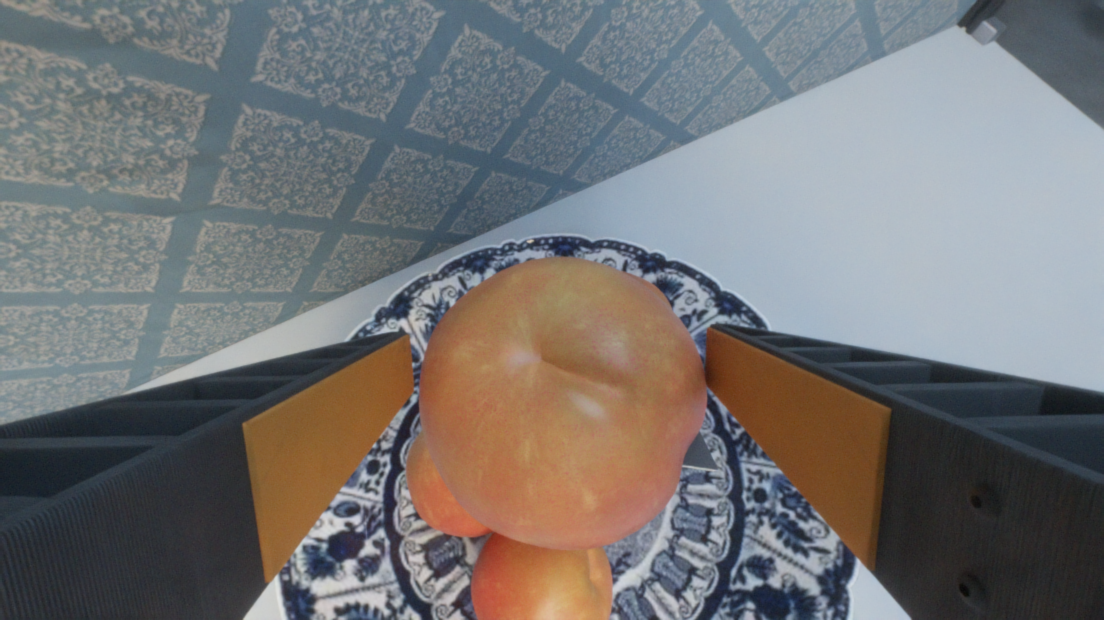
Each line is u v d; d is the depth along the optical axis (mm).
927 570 54
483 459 107
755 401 98
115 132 225
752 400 99
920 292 419
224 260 324
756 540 312
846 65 502
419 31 254
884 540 62
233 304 366
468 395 110
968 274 425
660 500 115
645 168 472
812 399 76
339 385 86
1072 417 53
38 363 323
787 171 469
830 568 280
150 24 197
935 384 66
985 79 511
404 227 384
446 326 124
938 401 65
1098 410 59
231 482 58
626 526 114
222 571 56
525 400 106
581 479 103
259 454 62
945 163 470
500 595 255
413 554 324
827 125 490
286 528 68
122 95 214
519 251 358
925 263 429
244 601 60
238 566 59
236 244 317
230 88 233
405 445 348
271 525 64
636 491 108
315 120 269
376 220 362
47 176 228
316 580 285
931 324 407
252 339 409
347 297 423
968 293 418
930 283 422
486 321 116
